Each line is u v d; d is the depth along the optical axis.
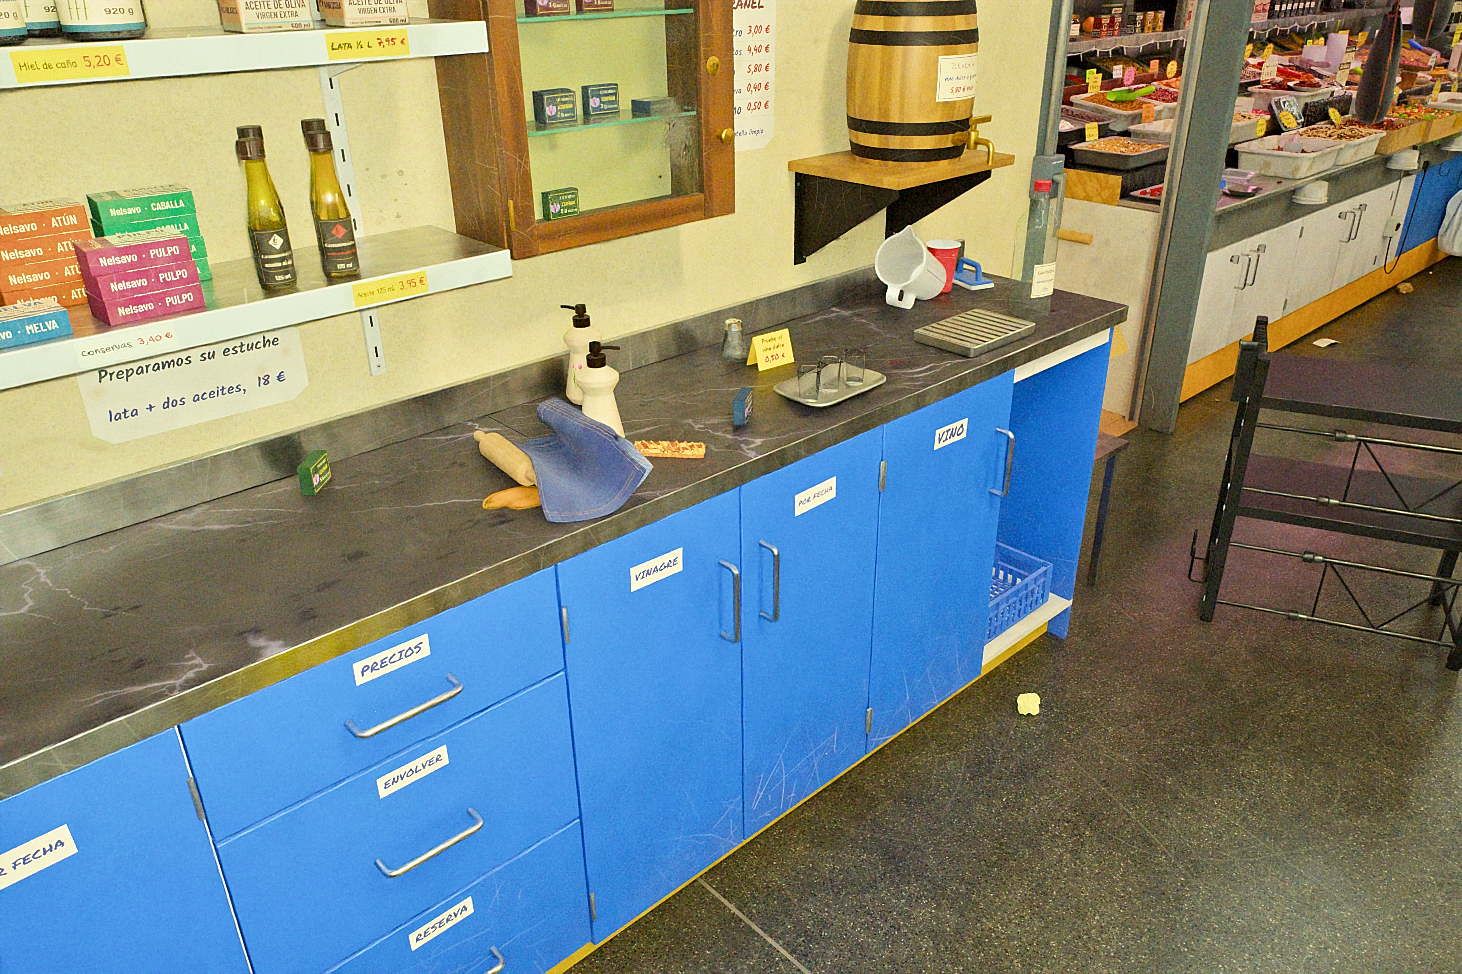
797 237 2.267
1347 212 4.708
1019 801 2.267
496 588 1.421
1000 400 2.154
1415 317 5.167
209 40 1.183
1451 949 1.923
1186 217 3.656
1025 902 2.027
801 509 1.822
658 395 1.937
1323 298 4.923
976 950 1.931
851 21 2.181
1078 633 2.819
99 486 1.470
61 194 1.344
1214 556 2.774
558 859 1.685
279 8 1.243
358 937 1.456
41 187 1.328
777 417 1.841
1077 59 5.101
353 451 1.712
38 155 1.315
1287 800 2.262
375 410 1.715
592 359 1.662
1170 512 3.415
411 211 1.668
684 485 1.610
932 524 2.129
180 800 1.211
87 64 1.113
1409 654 2.721
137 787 1.171
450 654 1.408
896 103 2.033
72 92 1.318
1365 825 2.195
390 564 1.410
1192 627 2.838
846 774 2.346
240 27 1.225
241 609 1.317
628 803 1.759
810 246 2.258
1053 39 2.675
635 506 1.552
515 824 1.594
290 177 1.527
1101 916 1.996
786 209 2.227
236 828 1.272
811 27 2.112
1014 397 2.672
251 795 1.272
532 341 1.900
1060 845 2.155
